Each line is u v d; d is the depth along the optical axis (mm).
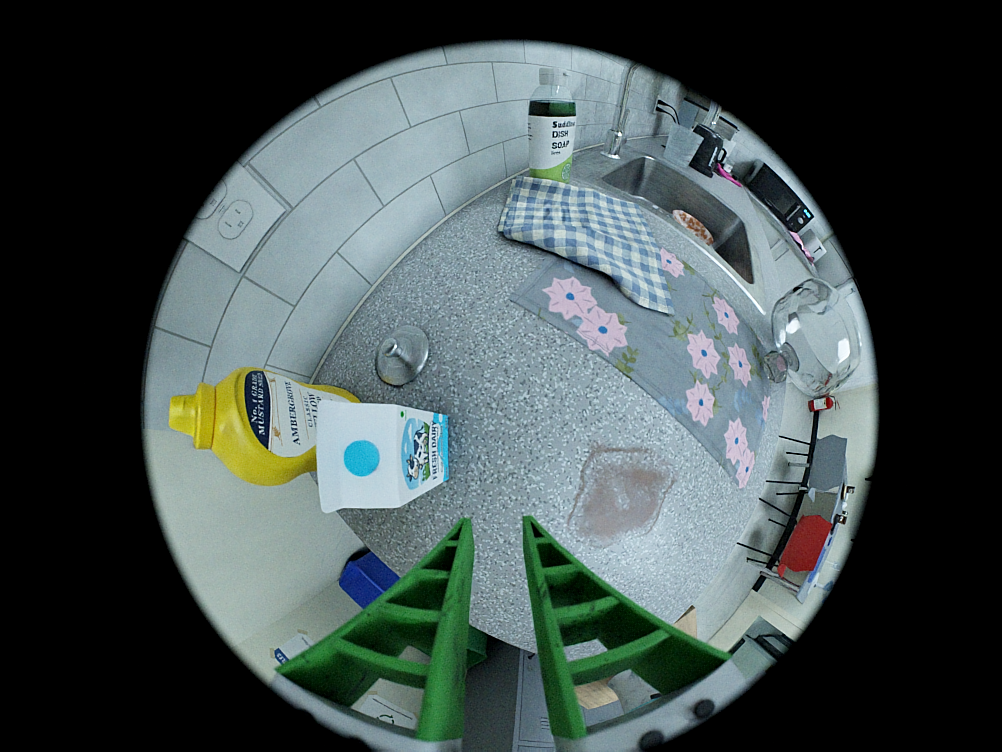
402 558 176
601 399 182
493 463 182
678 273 191
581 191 197
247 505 141
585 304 193
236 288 60
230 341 77
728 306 180
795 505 716
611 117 157
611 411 180
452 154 137
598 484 172
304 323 158
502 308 199
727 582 779
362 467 88
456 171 165
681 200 319
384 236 176
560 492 175
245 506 136
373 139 62
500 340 195
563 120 85
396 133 70
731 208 207
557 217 204
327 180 68
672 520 160
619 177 269
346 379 205
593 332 189
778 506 795
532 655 460
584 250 181
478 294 204
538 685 318
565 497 174
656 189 345
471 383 192
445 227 224
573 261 201
